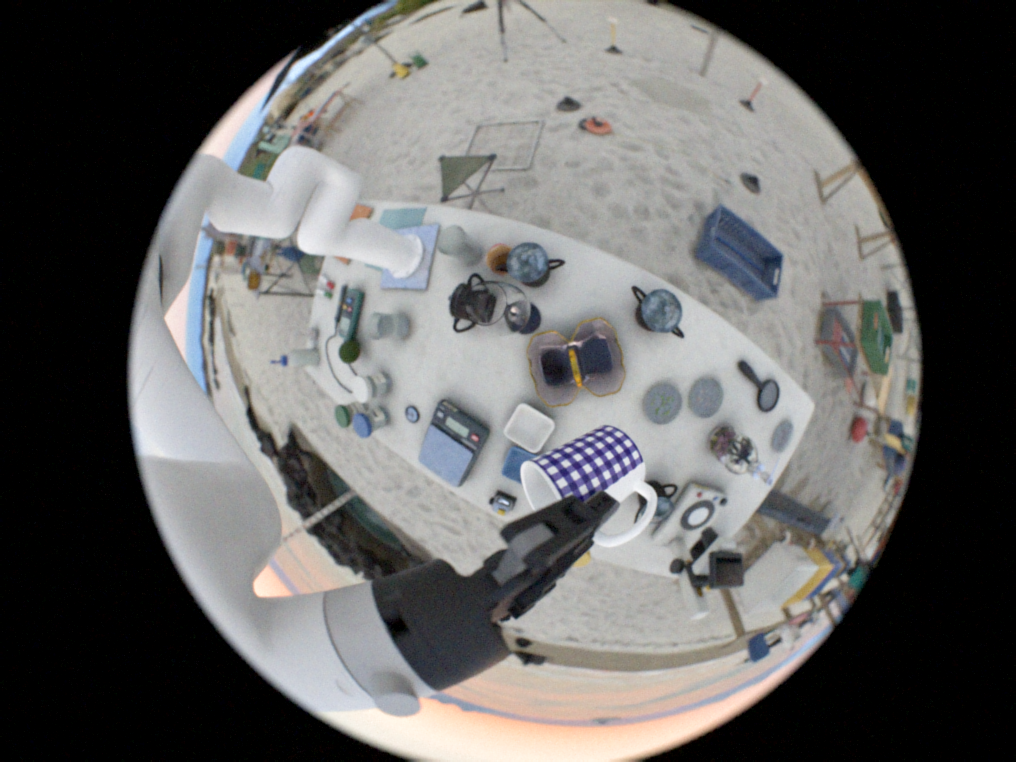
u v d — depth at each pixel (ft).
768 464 1.291
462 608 0.222
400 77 3.188
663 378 1.464
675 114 2.346
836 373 2.281
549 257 1.511
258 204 0.358
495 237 1.569
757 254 2.646
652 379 1.484
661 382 1.471
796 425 1.164
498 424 1.799
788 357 2.835
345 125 4.258
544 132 3.241
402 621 0.190
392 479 5.576
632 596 4.542
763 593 1.342
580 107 2.884
